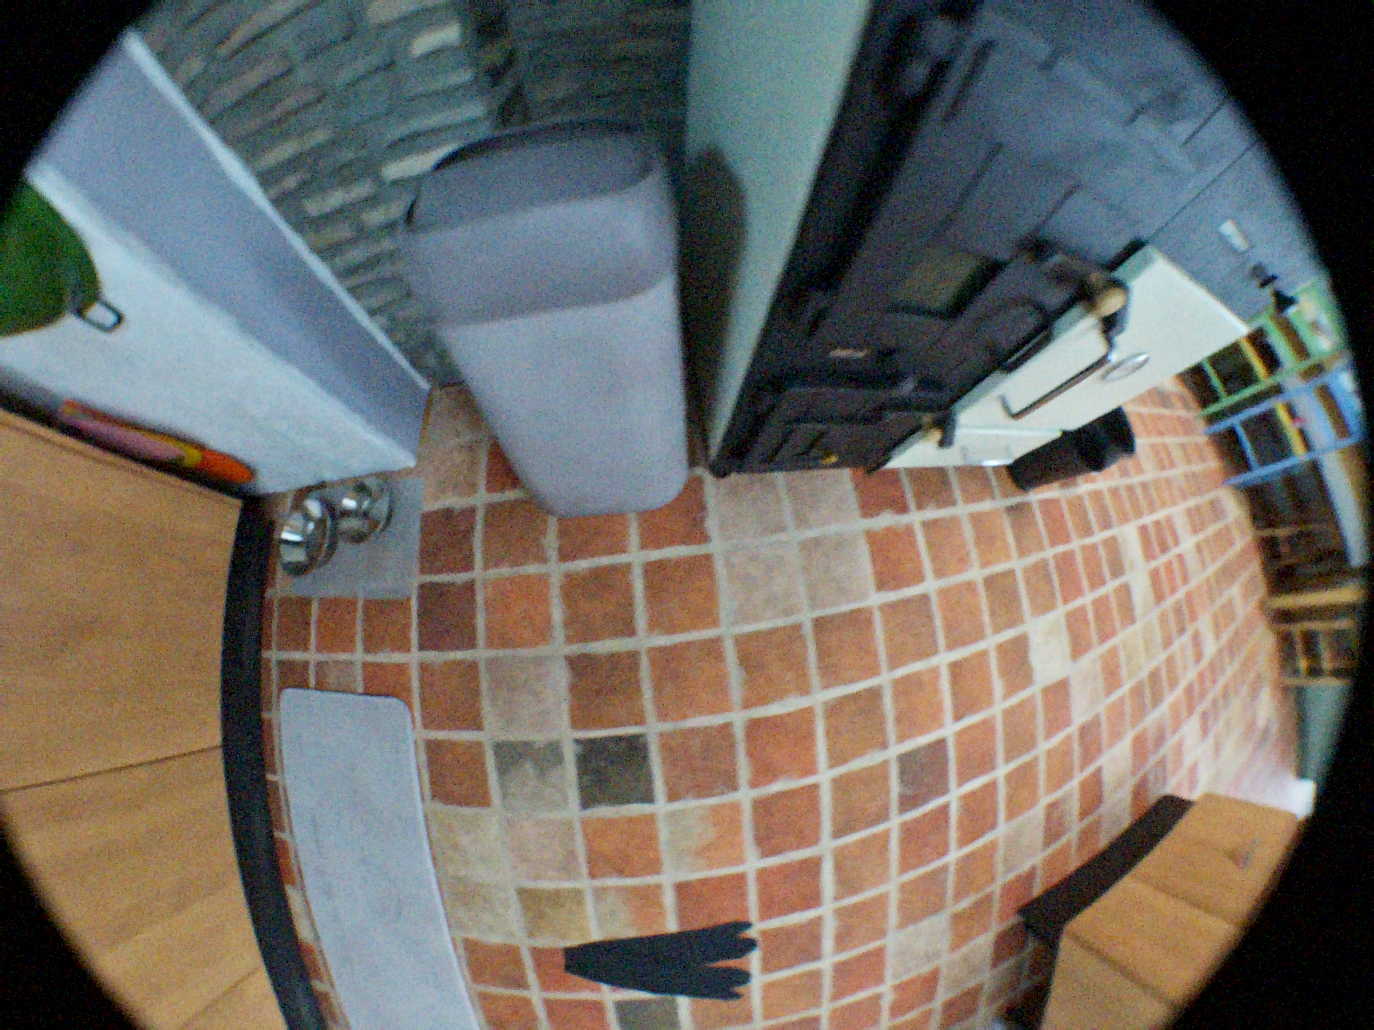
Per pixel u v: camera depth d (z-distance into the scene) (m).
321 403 0.470
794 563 0.693
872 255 0.194
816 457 0.547
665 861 0.535
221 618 0.506
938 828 0.520
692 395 0.800
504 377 0.334
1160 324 0.173
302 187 0.284
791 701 0.620
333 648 0.641
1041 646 0.618
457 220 0.210
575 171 0.212
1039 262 0.155
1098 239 0.127
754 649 0.648
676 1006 0.420
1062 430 0.548
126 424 0.301
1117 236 0.118
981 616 0.648
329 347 0.473
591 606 0.673
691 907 0.501
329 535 0.661
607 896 0.510
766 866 0.525
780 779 0.576
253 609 0.625
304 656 0.634
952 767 0.560
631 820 0.559
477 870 0.518
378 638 0.650
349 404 0.538
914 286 0.233
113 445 0.347
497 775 0.581
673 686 0.632
